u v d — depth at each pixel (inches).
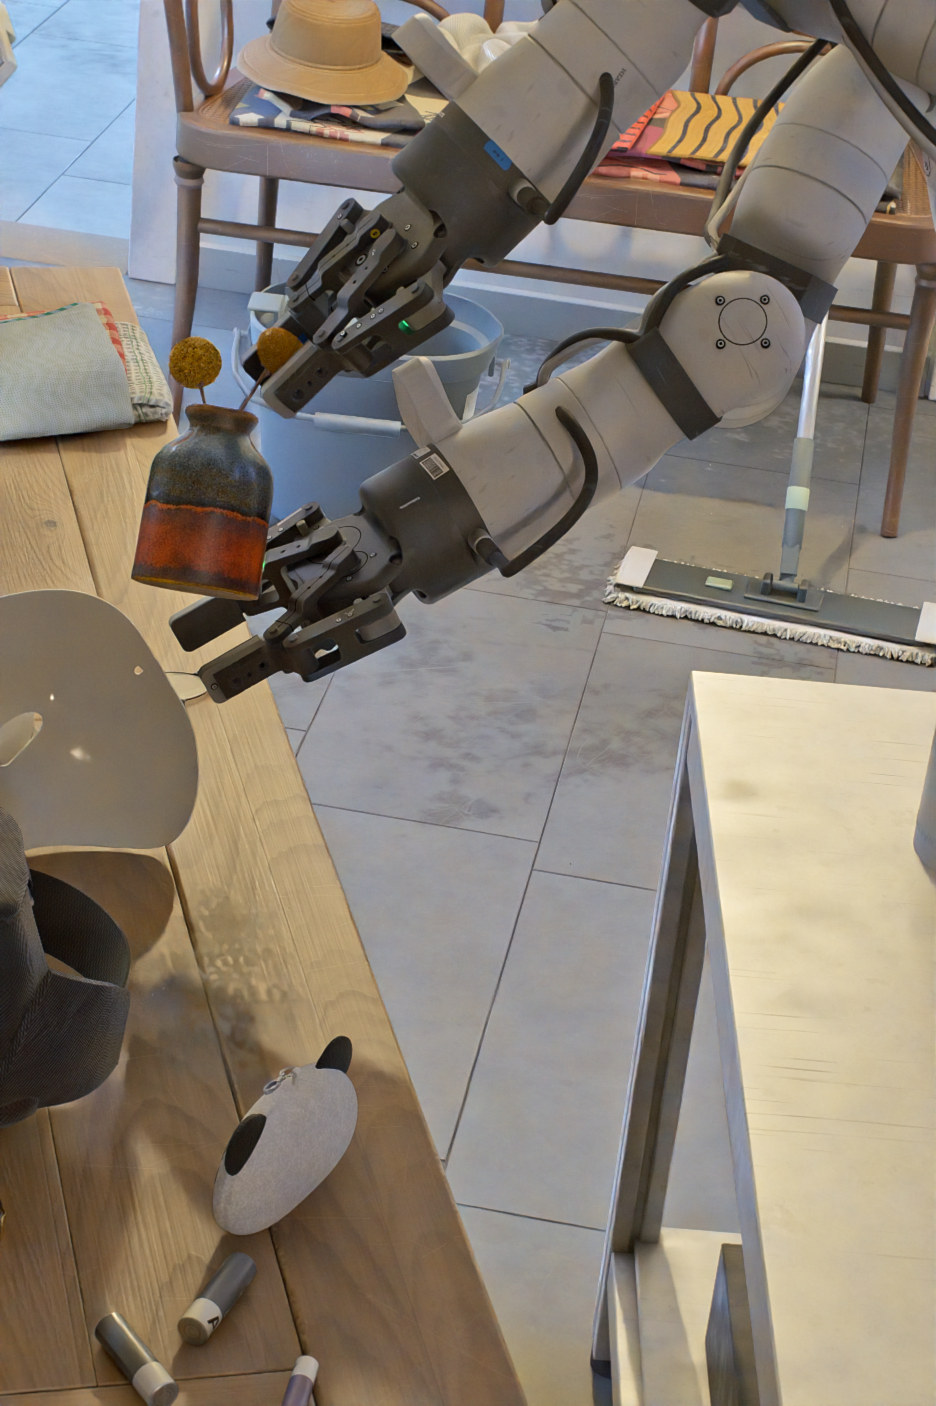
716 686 86.25
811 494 164.55
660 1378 89.58
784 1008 71.64
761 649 146.95
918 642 147.71
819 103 61.70
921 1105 68.61
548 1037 115.32
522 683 141.27
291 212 180.90
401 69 159.73
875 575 155.96
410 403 60.77
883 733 84.68
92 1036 52.40
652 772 134.81
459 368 149.14
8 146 204.10
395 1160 53.37
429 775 132.58
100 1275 49.82
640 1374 90.30
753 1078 68.91
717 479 165.14
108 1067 53.56
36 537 74.64
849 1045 70.50
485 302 181.09
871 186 61.83
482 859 126.63
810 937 74.61
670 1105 92.66
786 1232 63.93
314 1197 52.20
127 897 60.27
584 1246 104.14
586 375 60.91
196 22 155.94
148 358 84.16
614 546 155.98
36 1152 52.60
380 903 122.73
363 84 155.99
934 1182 66.04
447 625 145.90
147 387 81.63
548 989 118.29
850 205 61.52
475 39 163.20
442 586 60.72
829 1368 60.13
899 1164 66.50
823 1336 61.00
